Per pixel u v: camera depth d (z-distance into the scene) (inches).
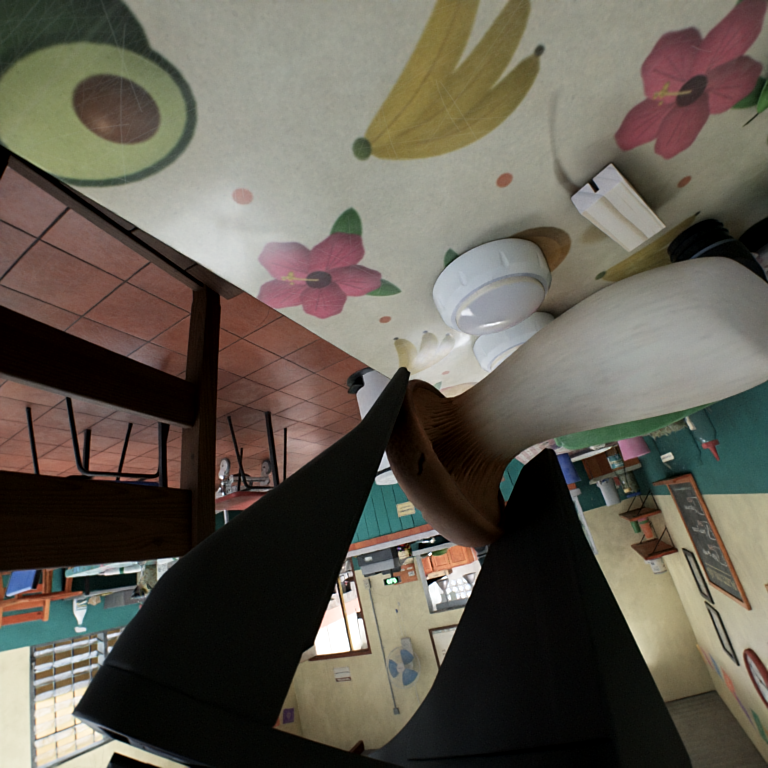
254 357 67.09
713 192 10.02
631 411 3.41
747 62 6.48
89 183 5.90
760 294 3.06
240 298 52.28
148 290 46.11
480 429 4.03
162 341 56.12
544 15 5.27
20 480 12.41
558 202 9.21
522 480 4.48
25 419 65.18
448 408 4.27
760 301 3.03
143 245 20.58
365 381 82.35
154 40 4.44
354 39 5.09
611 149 7.98
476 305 10.40
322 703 170.61
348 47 5.17
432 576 434.83
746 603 61.13
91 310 46.22
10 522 11.76
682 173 9.09
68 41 4.13
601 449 65.69
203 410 21.93
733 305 2.95
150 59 4.62
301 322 11.30
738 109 7.51
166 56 4.65
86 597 117.20
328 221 8.14
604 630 2.81
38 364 13.97
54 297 42.46
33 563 12.09
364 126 6.38
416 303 11.88
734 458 49.54
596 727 2.31
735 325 2.87
